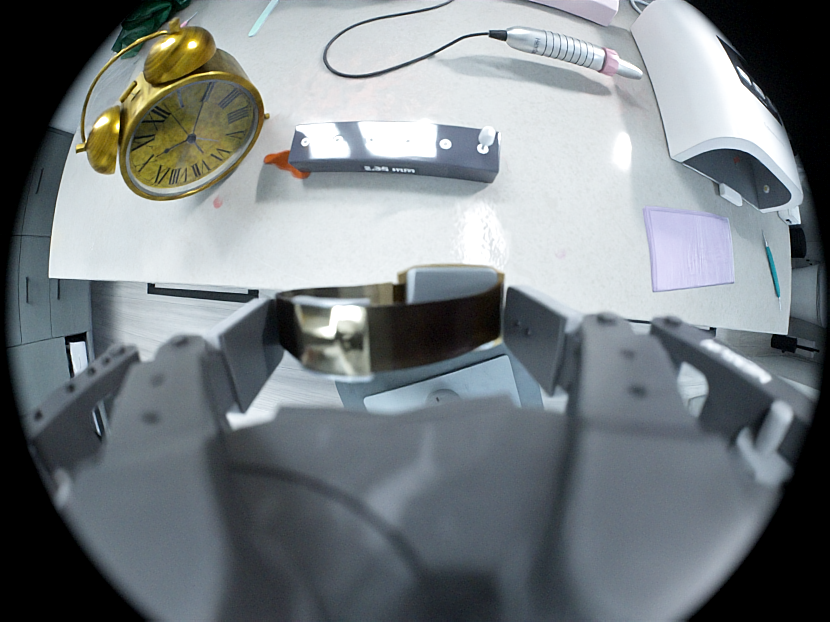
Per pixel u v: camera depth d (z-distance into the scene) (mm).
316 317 68
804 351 597
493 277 98
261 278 211
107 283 1054
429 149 171
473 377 656
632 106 177
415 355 74
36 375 428
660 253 187
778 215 163
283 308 80
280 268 210
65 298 639
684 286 189
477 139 168
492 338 95
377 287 103
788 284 170
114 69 199
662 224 185
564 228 195
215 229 210
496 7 175
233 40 191
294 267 209
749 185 162
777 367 594
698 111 121
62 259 236
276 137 200
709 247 182
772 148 79
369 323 69
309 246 207
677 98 140
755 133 82
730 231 177
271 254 209
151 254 217
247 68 195
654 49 139
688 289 190
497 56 183
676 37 102
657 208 184
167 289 294
